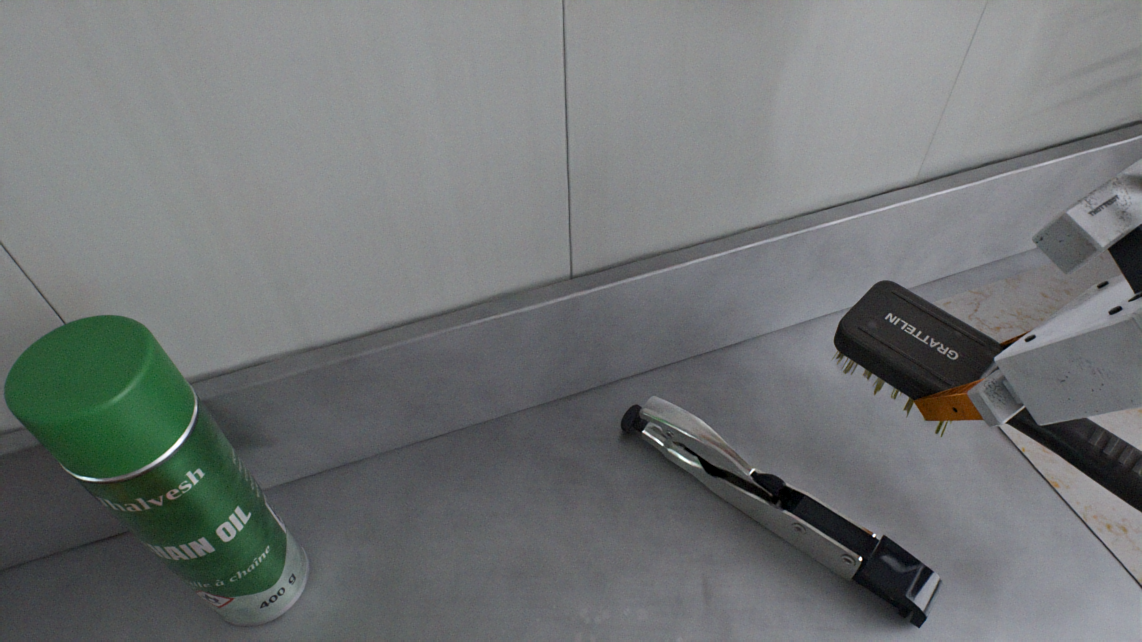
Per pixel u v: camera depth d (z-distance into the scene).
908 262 0.650
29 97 0.325
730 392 0.608
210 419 0.383
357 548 0.520
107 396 0.312
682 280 0.552
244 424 0.492
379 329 0.505
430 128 0.409
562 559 0.513
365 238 0.446
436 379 0.530
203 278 0.425
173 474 0.355
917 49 0.499
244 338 0.468
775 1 0.431
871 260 0.626
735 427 0.585
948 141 0.586
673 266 0.539
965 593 0.492
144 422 0.329
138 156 0.361
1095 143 0.637
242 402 0.476
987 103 0.569
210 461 0.376
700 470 0.538
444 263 0.483
